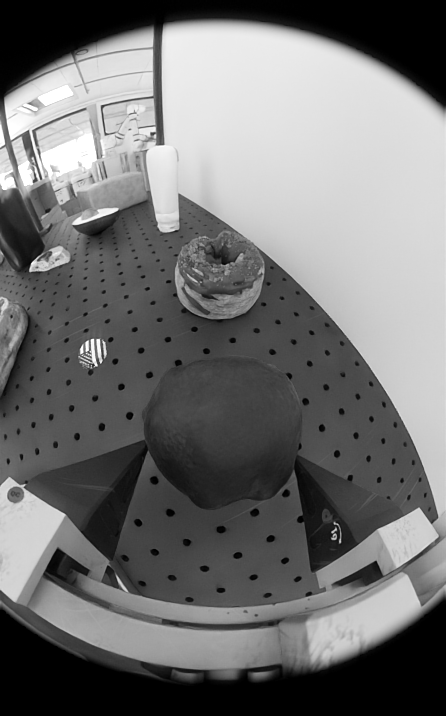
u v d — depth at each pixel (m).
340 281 0.152
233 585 0.066
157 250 0.234
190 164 0.276
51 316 0.175
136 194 0.329
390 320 0.117
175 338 0.162
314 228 0.148
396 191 0.062
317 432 0.125
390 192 0.066
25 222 0.183
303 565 0.072
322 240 0.148
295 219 0.162
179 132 0.233
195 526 0.092
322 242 0.149
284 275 0.213
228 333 0.166
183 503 0.100
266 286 0.200
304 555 0.077
